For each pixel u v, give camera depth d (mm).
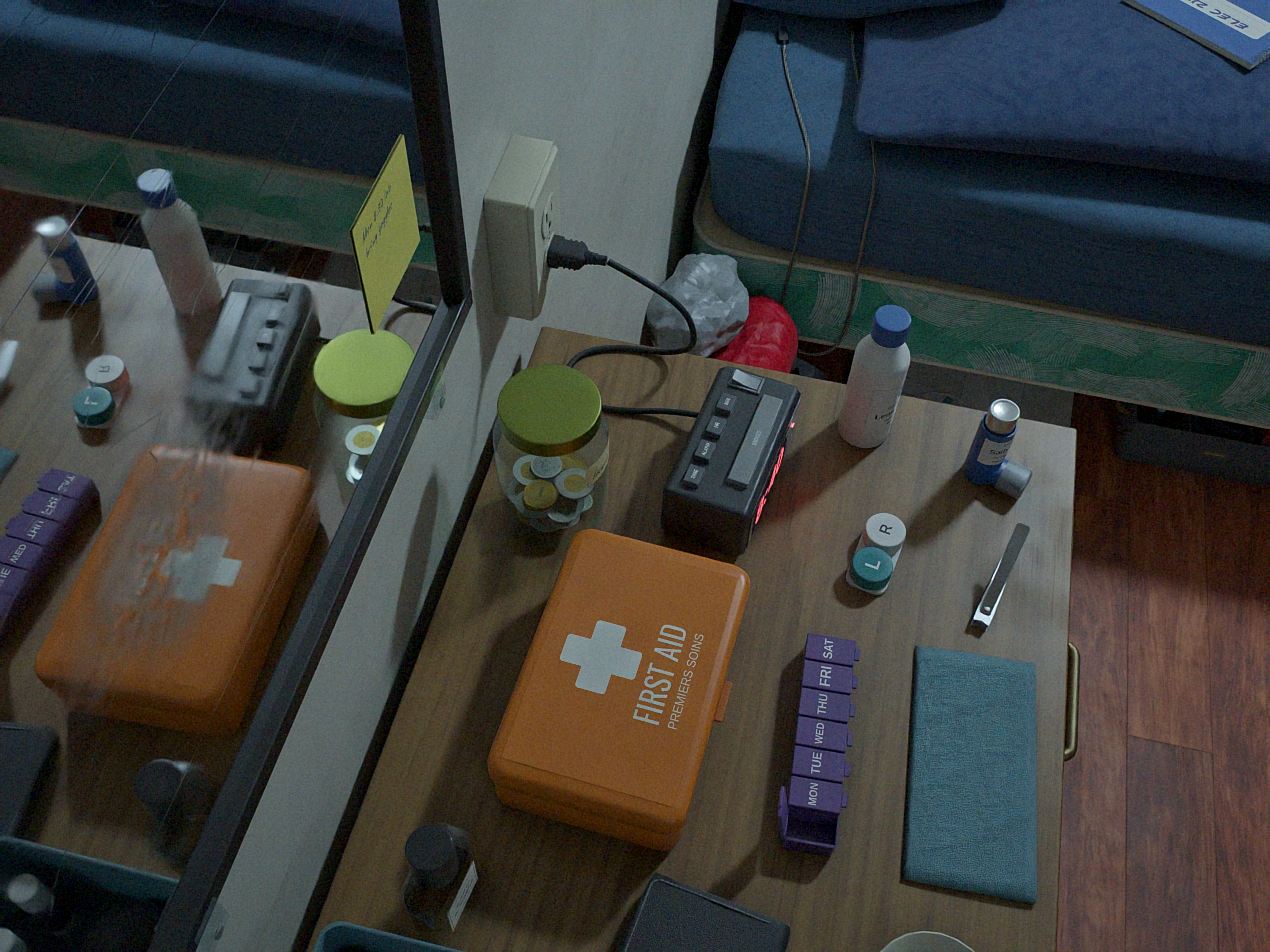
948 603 930
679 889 786
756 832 826
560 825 825
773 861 815
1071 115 1680
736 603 858
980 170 1764
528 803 810
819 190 1807
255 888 711
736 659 899
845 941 787
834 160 1776
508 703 816
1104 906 1784
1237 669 2008
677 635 842
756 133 1804
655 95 1515
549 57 982
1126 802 1874
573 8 1026
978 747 859
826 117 1819
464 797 834
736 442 933
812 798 818
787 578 939
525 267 924
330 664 760
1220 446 2159
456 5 744
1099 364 1956
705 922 774
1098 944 1753
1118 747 1925
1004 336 1956
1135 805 1872
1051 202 1741
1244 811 1871
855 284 1924
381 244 674
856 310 1984
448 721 866
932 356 2028
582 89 1119
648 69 1431
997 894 801
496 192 884
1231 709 1967
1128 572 2108
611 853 815
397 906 792
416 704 872
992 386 2311
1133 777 1897
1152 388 1972
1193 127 1664
